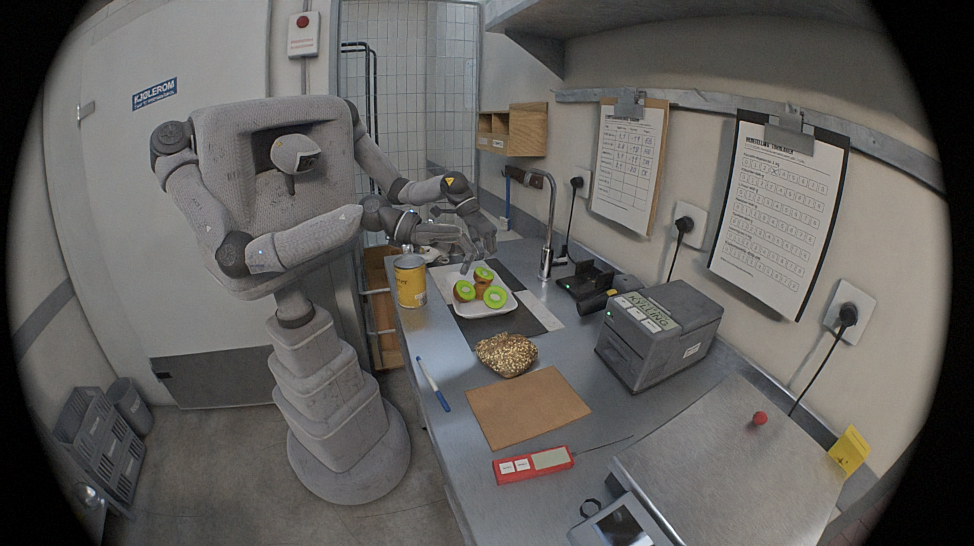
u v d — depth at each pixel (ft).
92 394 2.177
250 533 2.375
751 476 0.772
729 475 0.817
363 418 3.321
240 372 4.051
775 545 0.447
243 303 3.689
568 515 1.003
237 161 1.549
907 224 0.420
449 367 1.846
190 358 3.578
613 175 2.440
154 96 2.040
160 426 3.292
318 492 3.038
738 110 1.266
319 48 2.945
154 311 3.055
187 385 3.696
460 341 2.072
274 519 2.701
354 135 2.698
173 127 1.275
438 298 2.554
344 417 3.023
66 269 1.995
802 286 1.069
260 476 3.243
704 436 1.027
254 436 3.857
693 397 1.518
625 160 2.273
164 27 1.666
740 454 0.888
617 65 2.199
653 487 0.867
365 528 2.922
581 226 3.169
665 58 1.732
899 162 0.395
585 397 1.617
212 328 3.602
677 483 0.858
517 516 1.017
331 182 2.367
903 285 0.466
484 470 1.228
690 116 1.707
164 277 2.995
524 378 1.749
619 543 0.745
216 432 3.684
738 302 1.598
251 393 4.275
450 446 1.344
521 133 3.338
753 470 0.793
